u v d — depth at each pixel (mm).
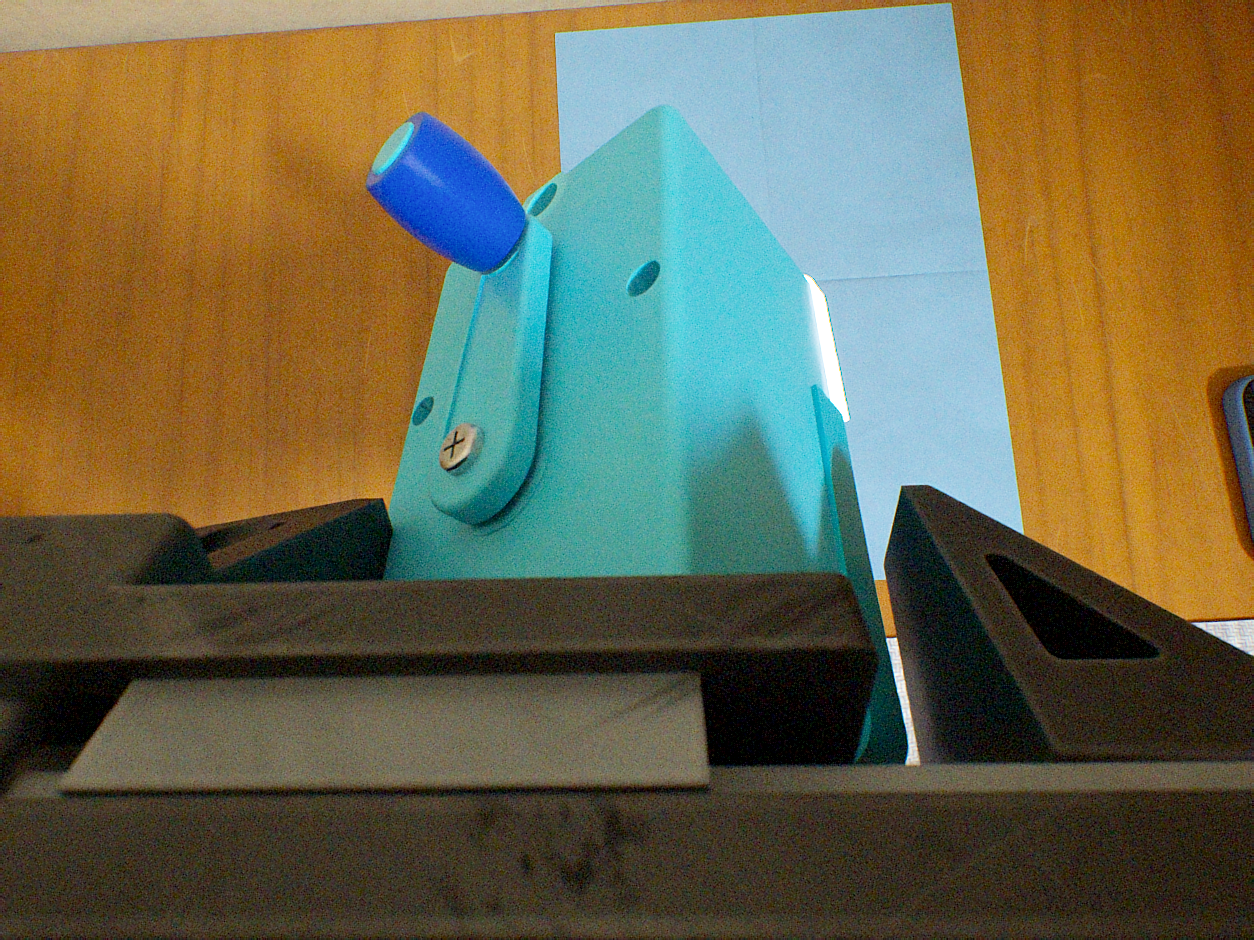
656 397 83
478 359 105
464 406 101
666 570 70
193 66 304
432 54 300
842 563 103
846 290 278
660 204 103
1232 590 257
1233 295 273
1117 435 266
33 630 50
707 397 87
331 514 93
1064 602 84
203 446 279
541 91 296
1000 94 288
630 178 112
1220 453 264
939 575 91
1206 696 70
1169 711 69
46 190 298
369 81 300
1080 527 262
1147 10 291
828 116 289
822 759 53
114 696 50
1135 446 266
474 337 109
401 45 302
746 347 104
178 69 304
